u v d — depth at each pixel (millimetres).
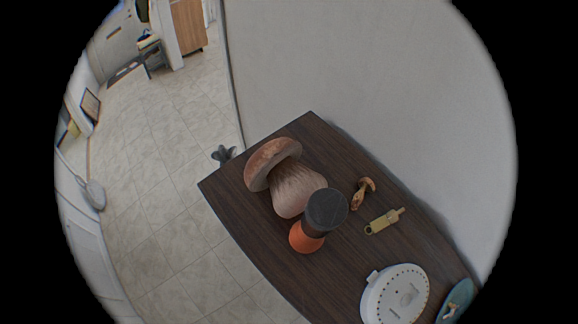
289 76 472
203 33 1924
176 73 1888
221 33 564
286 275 271
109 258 829
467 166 214
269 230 308
